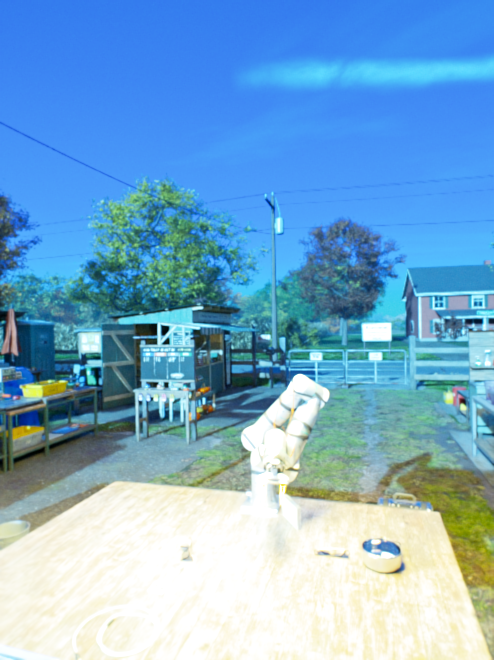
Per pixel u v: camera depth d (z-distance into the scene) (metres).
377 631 1.310
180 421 8.345
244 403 10.213
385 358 23.606
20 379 6.734
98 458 6.019
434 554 1.743
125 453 6.238
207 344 11.182
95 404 7.264
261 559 1.730
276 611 1.411
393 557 1.607
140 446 6.600
